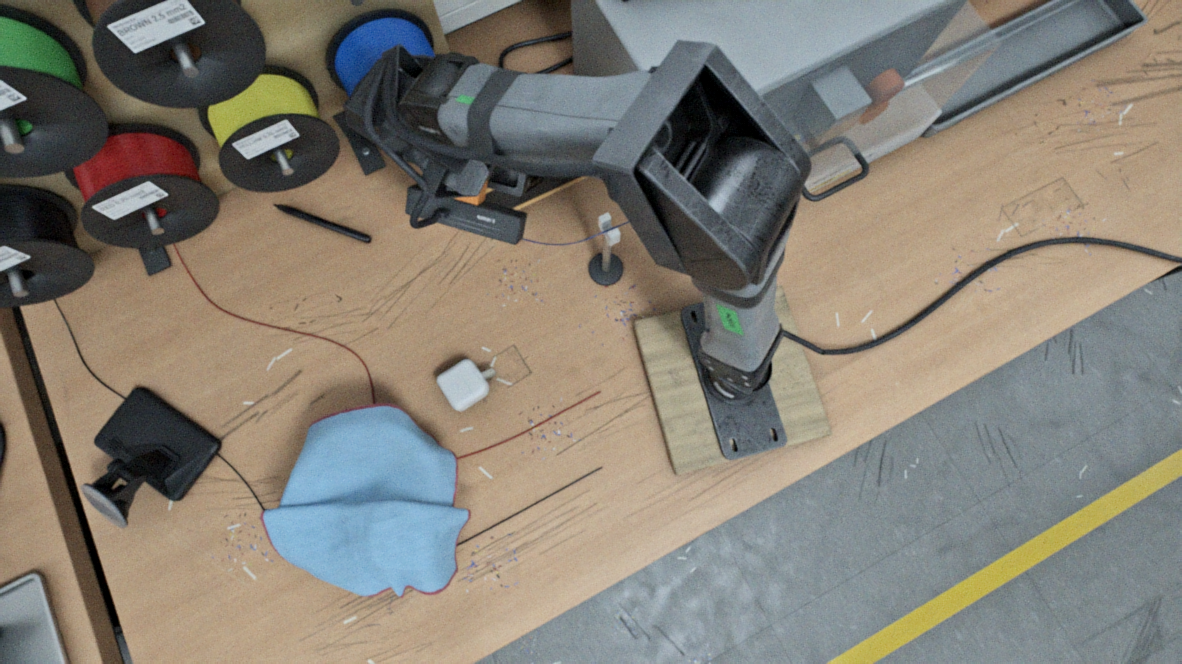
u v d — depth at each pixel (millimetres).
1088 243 786
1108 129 824
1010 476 1541
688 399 725
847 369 750
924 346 756
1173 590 1475
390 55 523
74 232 748
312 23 650
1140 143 819
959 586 1481
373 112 531
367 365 757
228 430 739
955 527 1513
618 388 747
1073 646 1448
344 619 688
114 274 788
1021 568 1489
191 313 775
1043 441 1560
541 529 709
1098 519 1514
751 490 717
